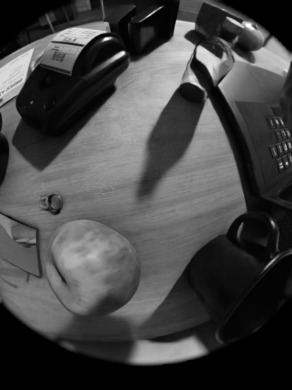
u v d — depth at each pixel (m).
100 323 0.100
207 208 0.127
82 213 0.118
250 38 0.137
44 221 0.113
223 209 0.128
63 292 0.052
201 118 0.138
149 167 0.127
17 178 0.114
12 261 0.095
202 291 0.078
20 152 0.118
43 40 0.143
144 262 0.116
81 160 0.123
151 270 0.116
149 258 0.117
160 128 0.133
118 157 0.126
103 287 0.052
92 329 0.097
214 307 0.056
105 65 0.095
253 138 0.125
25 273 0.100
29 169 0.117
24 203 0.112
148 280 0.114
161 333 0.103
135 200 0.123
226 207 0.129
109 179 0.123
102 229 0.082
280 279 0.060
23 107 0.091
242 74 0.141
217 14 0.104
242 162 0.137
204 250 0.111
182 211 0.125
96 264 0.057
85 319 0.099
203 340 0.085
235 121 0.127
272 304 0.051
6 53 0.933
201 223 0.125
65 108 0.095
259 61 0.182
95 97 0.118
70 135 0.125
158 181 0.126
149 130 0.132
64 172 0.120
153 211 0.123
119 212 0.121
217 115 0.141
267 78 0.151
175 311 0.110
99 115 0.130
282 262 0.063
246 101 0.132
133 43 0.120
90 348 0.086
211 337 0.086
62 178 0.120
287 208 0.080
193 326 0.107
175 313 0.109
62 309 0.098
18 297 0.091
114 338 0.096
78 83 0.090
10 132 0.119
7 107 0.122
